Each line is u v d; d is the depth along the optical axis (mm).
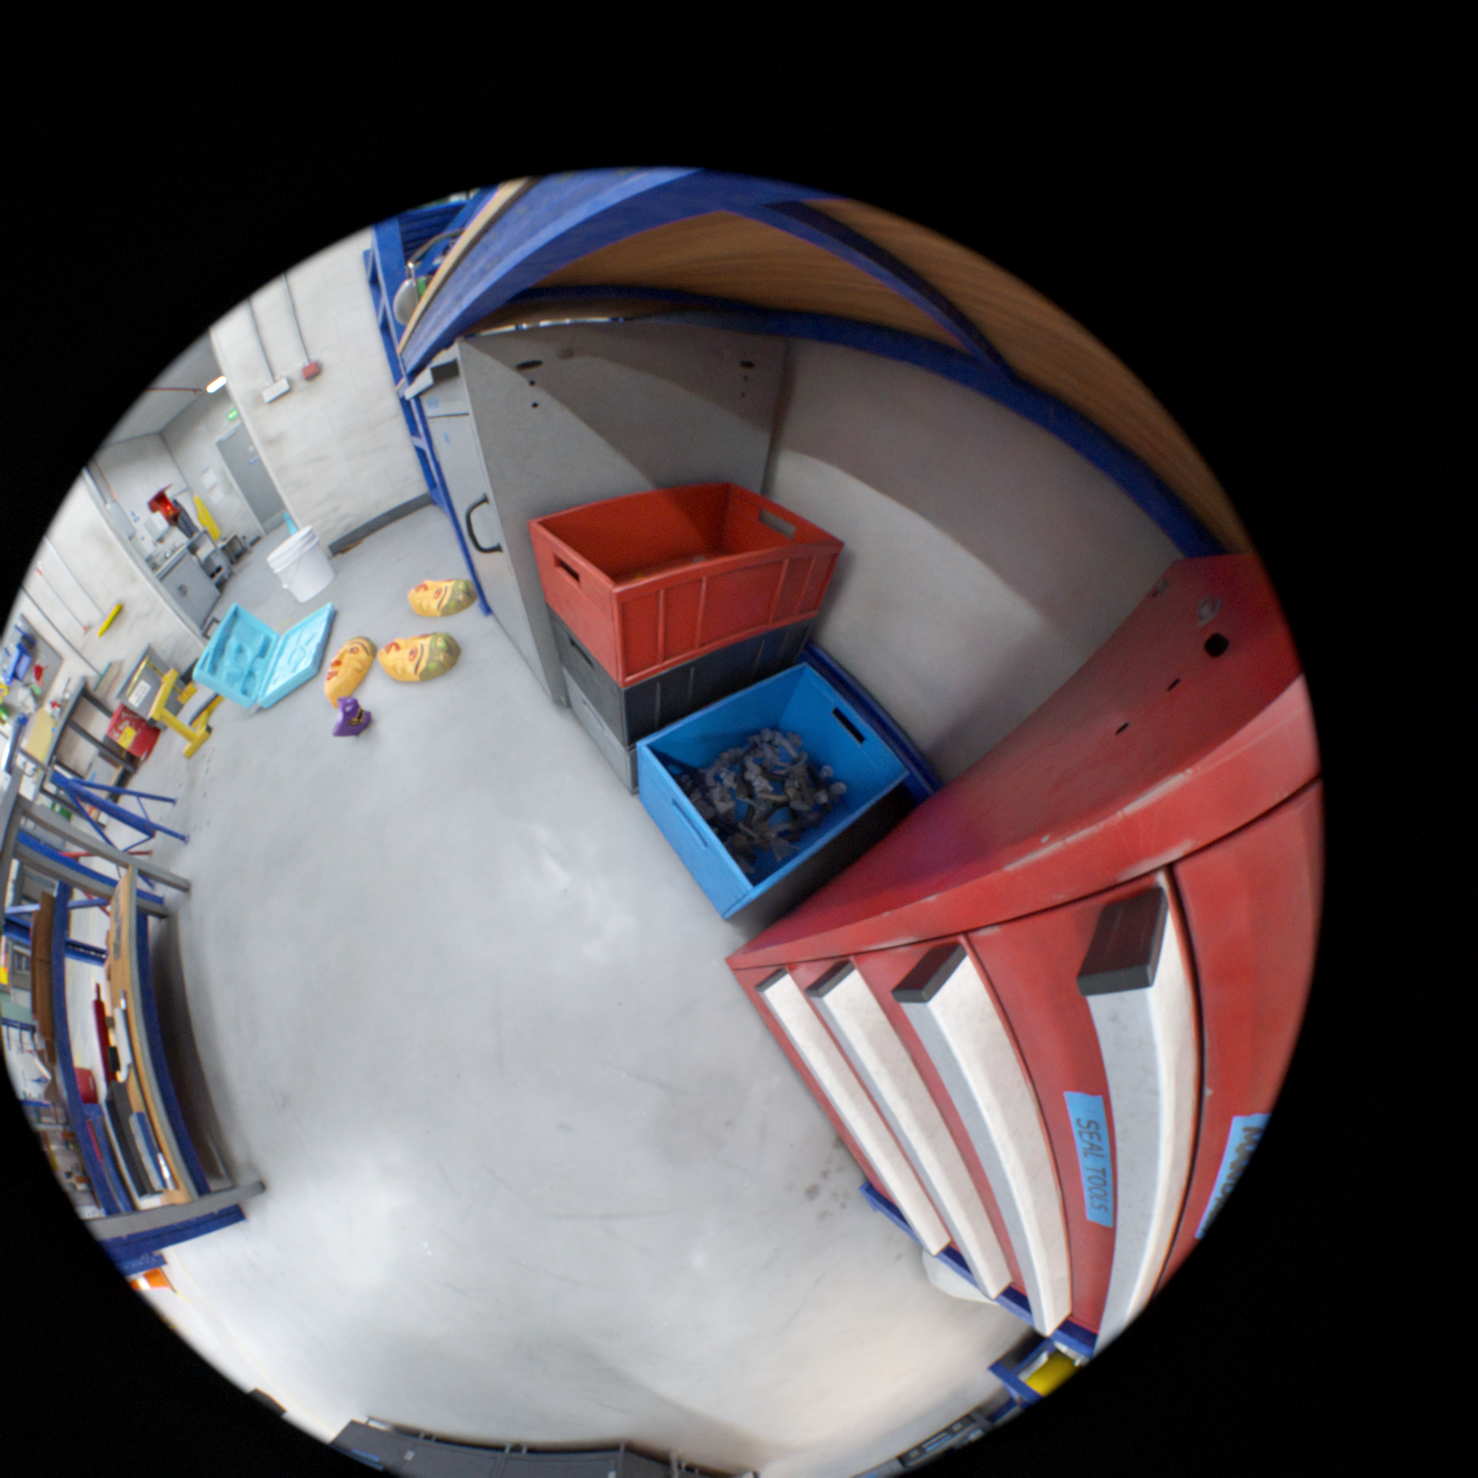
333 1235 398
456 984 667
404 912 713
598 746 823
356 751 860
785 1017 363
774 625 530
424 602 1007
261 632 956
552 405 269
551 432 309
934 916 148
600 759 833
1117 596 155
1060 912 80
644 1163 554
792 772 708
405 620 1059
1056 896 81
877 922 195
